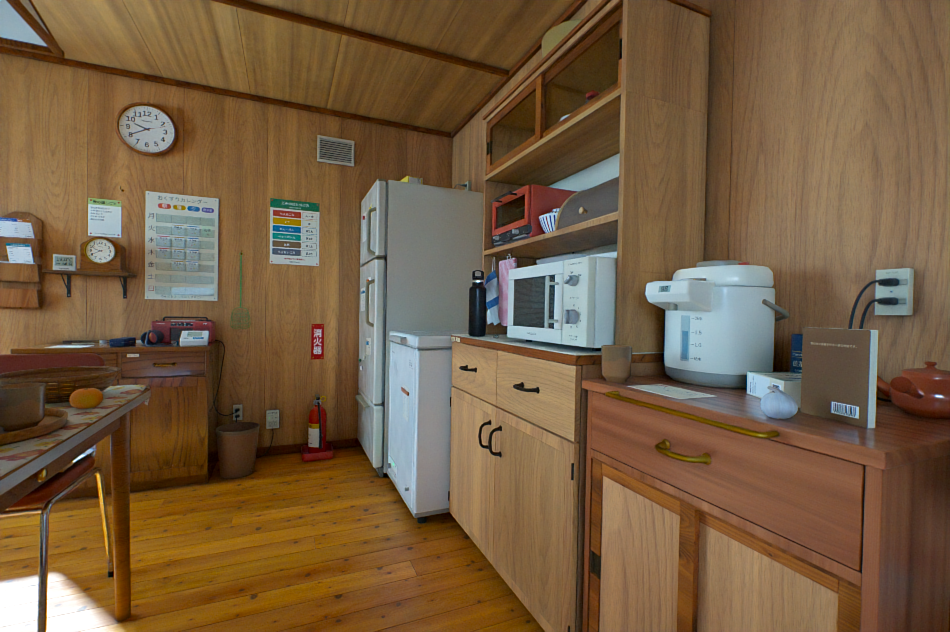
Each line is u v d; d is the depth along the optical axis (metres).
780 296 1.087
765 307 0.986
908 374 0.750
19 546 1.709
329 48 2.217
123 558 1.311
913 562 0.585
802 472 0.632
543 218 1.583
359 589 1.487
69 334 2.402
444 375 1.952
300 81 2.546
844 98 0.967
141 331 2.531
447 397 1.960
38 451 0.763
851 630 0.594
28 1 0.981
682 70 1.229
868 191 0.925
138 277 2.520
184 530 1.854
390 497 2.219
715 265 1.042
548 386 1.219
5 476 0.661
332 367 2.958
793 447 0.644
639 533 0.934
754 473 0.697
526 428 1.327
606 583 1.027
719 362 0.977
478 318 1.775
